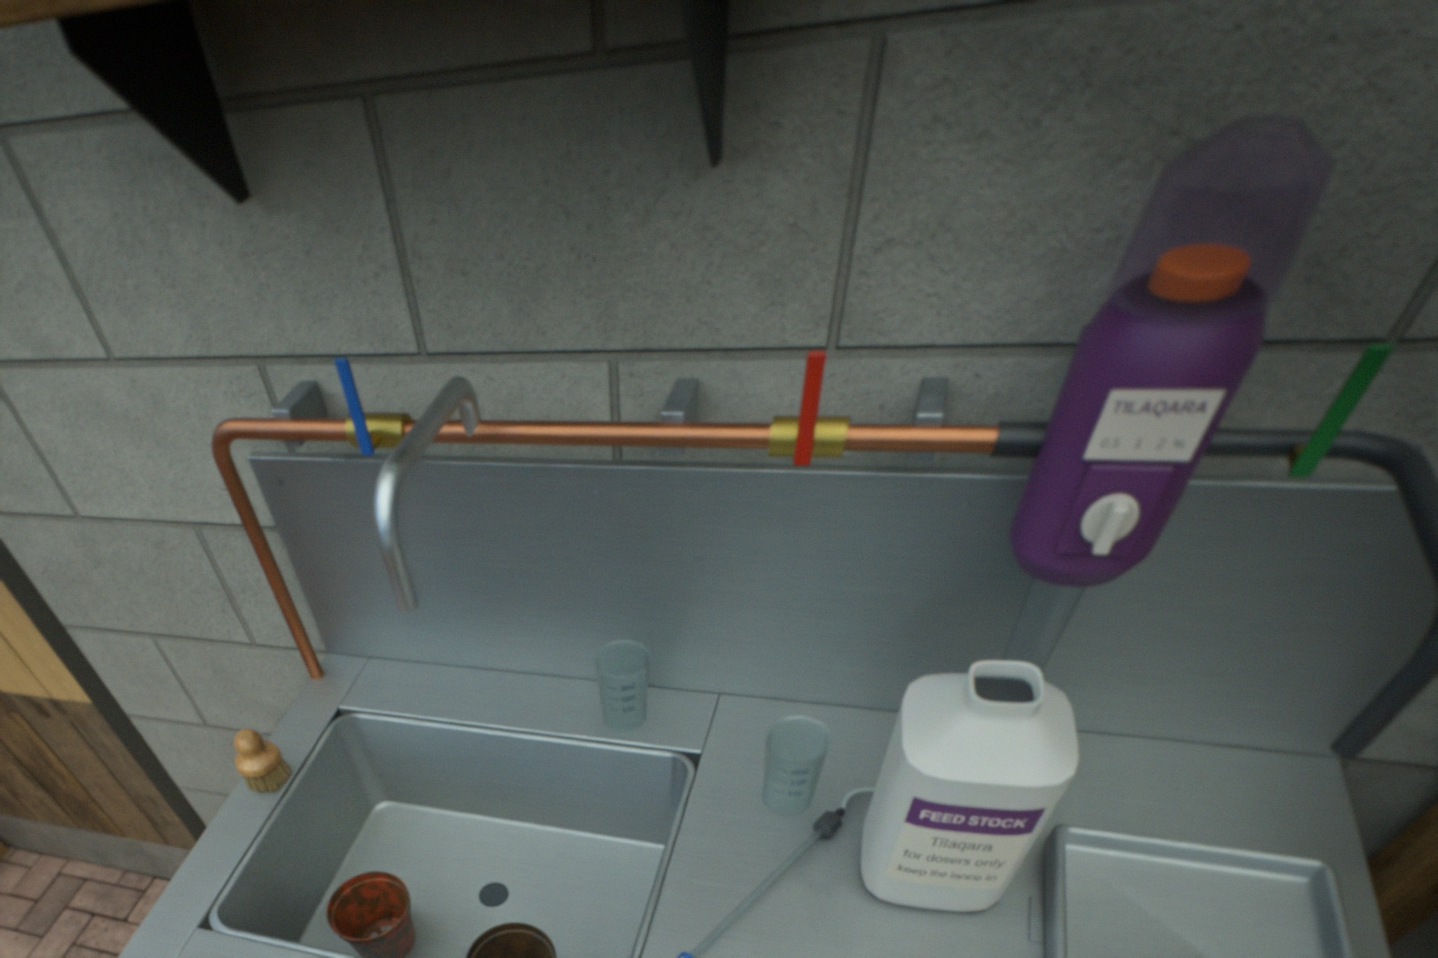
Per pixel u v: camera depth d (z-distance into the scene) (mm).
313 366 934
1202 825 893
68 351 1015
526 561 1038
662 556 973
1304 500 732
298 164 776
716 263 739
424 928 1198
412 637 1206
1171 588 827
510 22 652
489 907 1203
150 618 1382
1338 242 611
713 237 724
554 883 1211
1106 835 868
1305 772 913
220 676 1453
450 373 893
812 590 950
